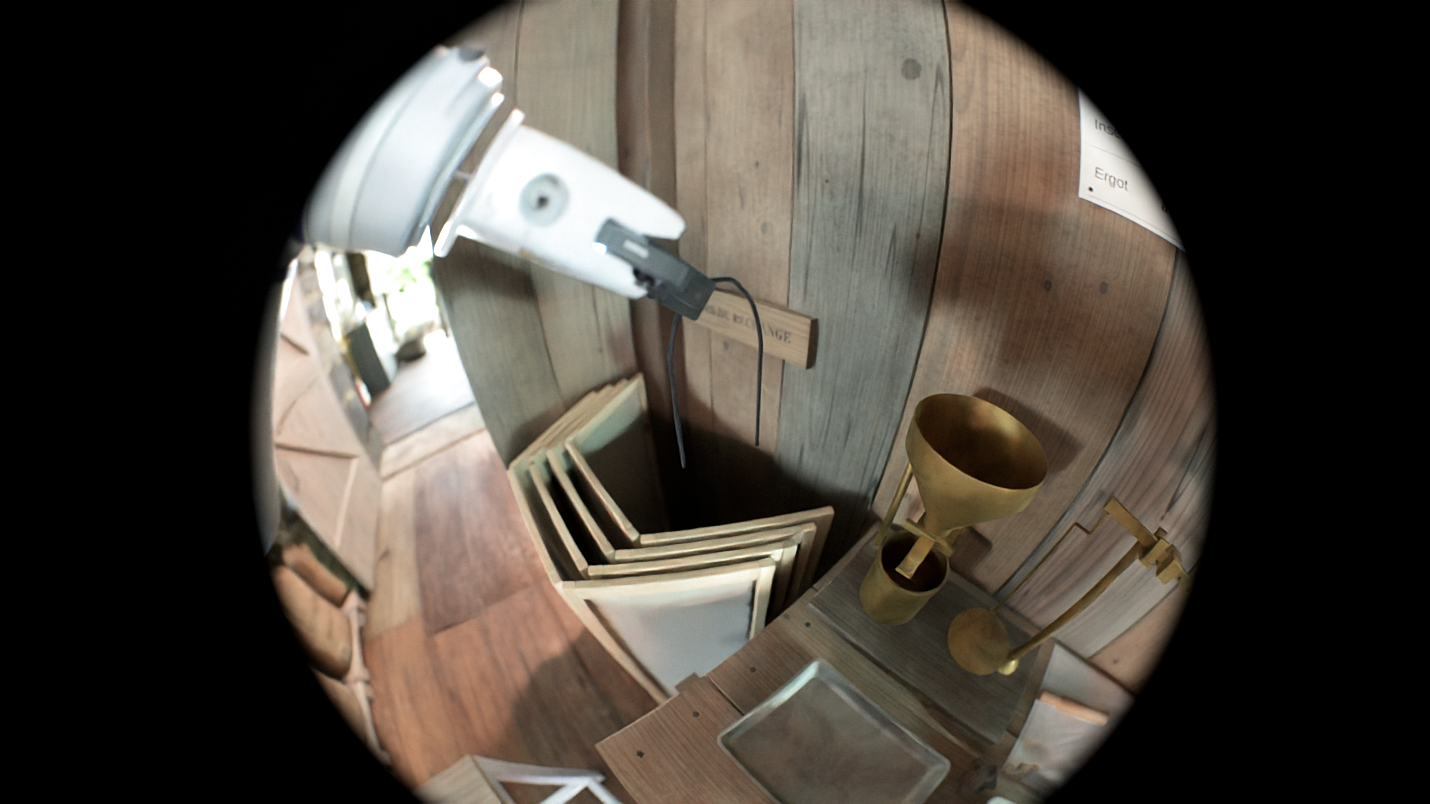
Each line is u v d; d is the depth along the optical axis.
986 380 0.326
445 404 2.493
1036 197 0.196
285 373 0.667
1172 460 0.153
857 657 0.356
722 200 0.515
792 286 0.492
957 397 0.296
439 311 3.824
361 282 2.708
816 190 0.384
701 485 1.035
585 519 0.483
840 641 0.377
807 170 0.377
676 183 0.577
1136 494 0.199
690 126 0.477
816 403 0.555
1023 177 0.195
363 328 2.401
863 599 0.393
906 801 0.193
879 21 0.180
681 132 0.499
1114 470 0.220
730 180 0.481
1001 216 0.235
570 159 0.098
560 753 0.721
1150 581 0.179
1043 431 0.286
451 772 0.235
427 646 0.910
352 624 0.782
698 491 1.071
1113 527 0.228
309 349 0.909
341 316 2.210
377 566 1.144
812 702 0.314
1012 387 0.303
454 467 1.842
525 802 0.532
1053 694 0.231
